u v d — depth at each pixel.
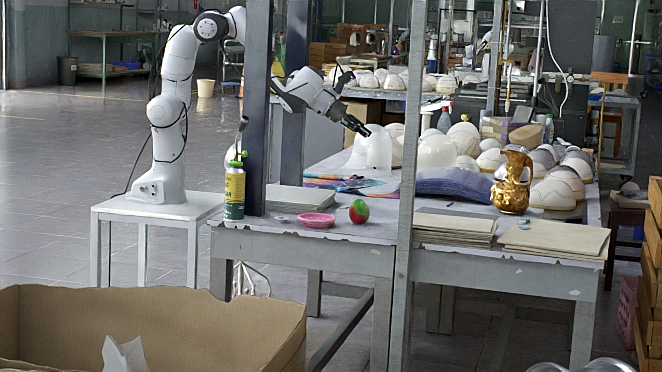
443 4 29.153
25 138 9.685
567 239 3.059
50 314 2.504
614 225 5.166
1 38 14.436
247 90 3.205
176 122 3.428
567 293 2.948
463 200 3.773
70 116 11.685
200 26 3.327
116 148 9.345
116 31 17.060
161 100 3.375
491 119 5.263
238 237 3.190
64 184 7.404
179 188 3.507
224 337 2.436
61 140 9.679
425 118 5.486
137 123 11.354
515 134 5.024
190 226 3.306
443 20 29.226
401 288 3.017
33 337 2.508
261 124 3.211
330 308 4.660
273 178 5.544
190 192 3.725
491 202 3.743
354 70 9.404
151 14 19.339
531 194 3.715
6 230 5.861
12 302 2.466
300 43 3.604
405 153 2.948
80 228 6.013
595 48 17.095
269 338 2.383
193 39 3.413
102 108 12.730
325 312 4.593
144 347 2.489
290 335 2.112
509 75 5.428
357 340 4.224
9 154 8.663
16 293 2.478
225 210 3.198
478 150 4.943
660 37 22.021
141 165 8.452
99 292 2.506
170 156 3.469
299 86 3.420
